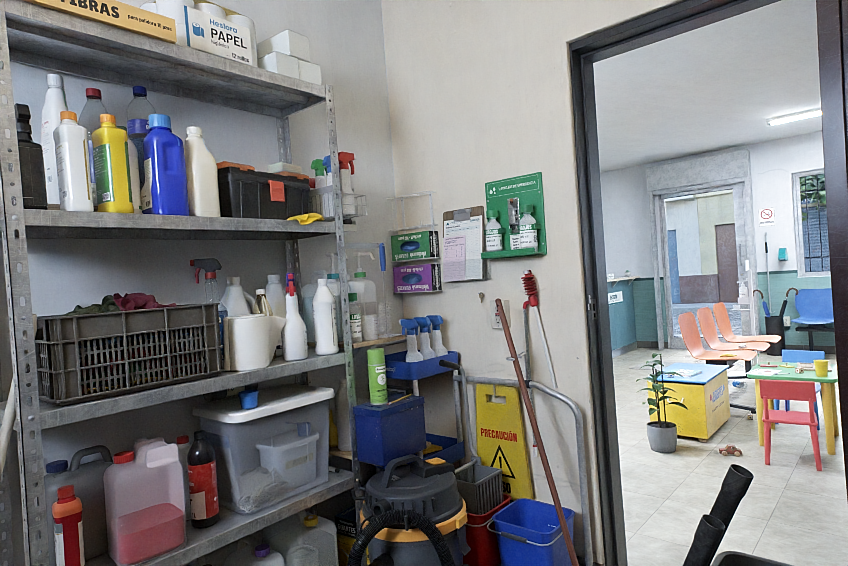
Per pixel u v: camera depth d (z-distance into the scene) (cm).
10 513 150.5
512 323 231.8
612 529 218.0
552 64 213.8
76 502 142.5
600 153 705.9
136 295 163.2
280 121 221.0
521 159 224.8
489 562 212.6
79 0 139.3
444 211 252.4
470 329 246.2
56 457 160.4
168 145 159.1
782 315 692.3
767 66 426.9
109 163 146.7
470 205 242.7
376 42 267.3
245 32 183.6
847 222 153.2
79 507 141.6
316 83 201.0
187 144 168.5
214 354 164.7
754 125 617.8
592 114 219.6
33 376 129.2
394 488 183.8
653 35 199.9
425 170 258.5
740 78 450.2
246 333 172.4
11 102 128.7
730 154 720.8
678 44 369.0
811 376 353.2
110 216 143.3
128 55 161.9
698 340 493.3
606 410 216.8
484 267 239.6
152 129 160.5
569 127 210.6
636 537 259.0
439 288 253.8
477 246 238.2
